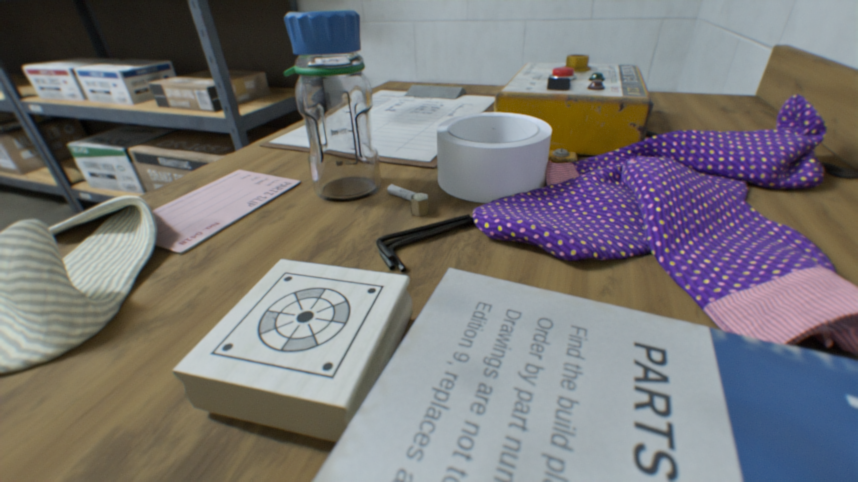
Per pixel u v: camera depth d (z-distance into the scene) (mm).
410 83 754
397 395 129
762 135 348
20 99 1715
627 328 151
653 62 1238
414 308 224
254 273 258
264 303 187
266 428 165
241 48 1709
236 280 252
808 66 463
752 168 329
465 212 317
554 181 339
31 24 2077
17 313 207
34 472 153
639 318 155
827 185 336
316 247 281
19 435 167
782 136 342
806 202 313
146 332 215
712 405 122
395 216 316
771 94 544
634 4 1181
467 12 1348
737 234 268
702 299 215
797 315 177
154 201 354
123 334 215
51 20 2012
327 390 145
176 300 237
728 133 356
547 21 1280
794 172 332
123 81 1493
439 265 258
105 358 201
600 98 375
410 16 1419
